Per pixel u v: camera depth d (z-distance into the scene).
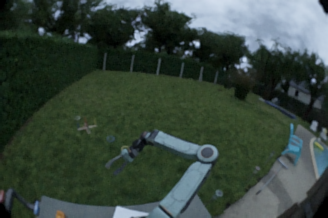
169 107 3.851
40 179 0.699
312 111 5.991
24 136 1.072
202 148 0.330
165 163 1.676
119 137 2.004
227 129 2.968
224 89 11.080
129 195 1.043
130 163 1.535
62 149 1.353
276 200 0.756
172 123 2.917
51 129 1.624
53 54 2.453
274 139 2.651
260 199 0.908
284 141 2.491
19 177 0.441
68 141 1.519
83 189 0.932
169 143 0.398
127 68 11.101
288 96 10.428
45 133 1.435
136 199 1.027
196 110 4.038
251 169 1.556
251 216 0.695
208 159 0.295
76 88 4.150
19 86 1.136
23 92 1.341
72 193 0.811
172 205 0.216
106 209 0.386
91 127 2.096
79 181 0.995
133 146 0.459
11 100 0.898
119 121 2.557
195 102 4.857
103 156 1.539
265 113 5.494
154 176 1.413
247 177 1.395
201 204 0.494
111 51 9.876
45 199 0.248
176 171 1.548
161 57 11.721
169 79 9.583
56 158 1.127
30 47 1.242
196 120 3.245
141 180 1.295
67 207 0.293
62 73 3.437
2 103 0.613
